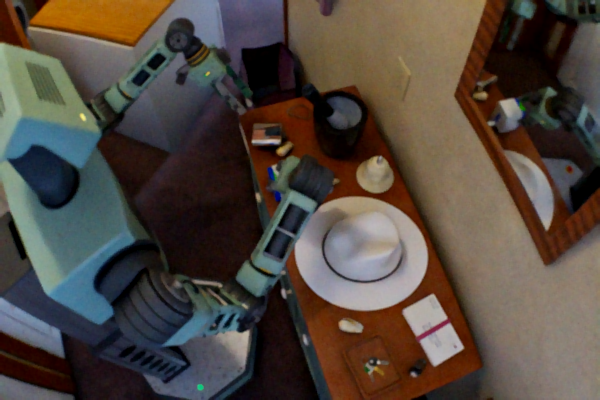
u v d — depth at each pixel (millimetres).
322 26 1679
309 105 1400
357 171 1290
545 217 716
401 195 1270
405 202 1261
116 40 1602
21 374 1274
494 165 824
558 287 733
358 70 1456
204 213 2134
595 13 425
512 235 857
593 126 524
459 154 986
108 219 605
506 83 711
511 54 665
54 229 595
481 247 1000
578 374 692
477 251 1024
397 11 1048
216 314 764
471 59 779
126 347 1062
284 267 1429
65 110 470
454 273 1182
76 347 1822
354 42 1408
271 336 1892
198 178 2216
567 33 506
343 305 1127
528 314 856
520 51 637
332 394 1033
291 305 1640
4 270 599
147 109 1964
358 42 1374
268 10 2775
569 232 644
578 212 609
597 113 506
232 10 2774
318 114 1198
